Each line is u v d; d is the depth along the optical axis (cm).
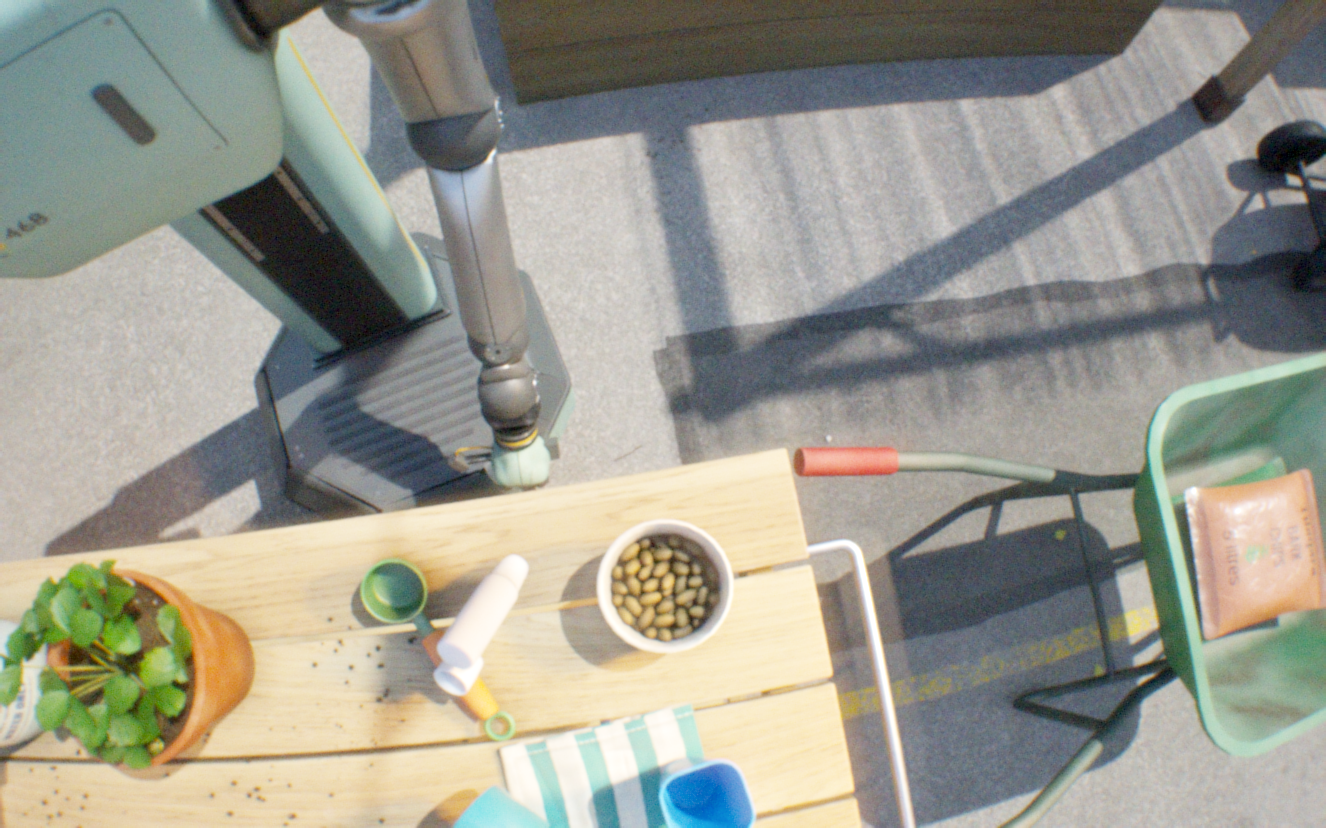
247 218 82.7
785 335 154.6
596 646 65.8
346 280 105.2
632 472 146.5
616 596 64.1
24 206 40.5
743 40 159.9
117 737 44.7
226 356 151.2
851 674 136.7
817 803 63.2
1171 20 184.5
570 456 147.1
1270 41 144.0
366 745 62.6
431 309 125.5
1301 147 161.9
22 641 44.4
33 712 57.2
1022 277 159.6
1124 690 135.4
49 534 139.1
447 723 63.5
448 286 128.7
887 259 159.9
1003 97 173.0
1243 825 126.1
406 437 121.4
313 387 123.4
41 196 40.6
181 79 38.9
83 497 141.7
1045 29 166.7
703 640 60.1
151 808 59.6
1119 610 140.0
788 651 65.9
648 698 64.6
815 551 72.7
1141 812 128.1
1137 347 155.8
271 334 152.7
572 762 62.6
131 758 46.3
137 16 33.4
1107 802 128.9
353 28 46.8
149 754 49.1
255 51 40.6
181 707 47.1
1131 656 137.3
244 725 62.5
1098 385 153.1
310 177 81.6
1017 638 138.6
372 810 61.0
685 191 163.2
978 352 154.5
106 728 44.1
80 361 150.1
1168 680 102.5
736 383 151.7
